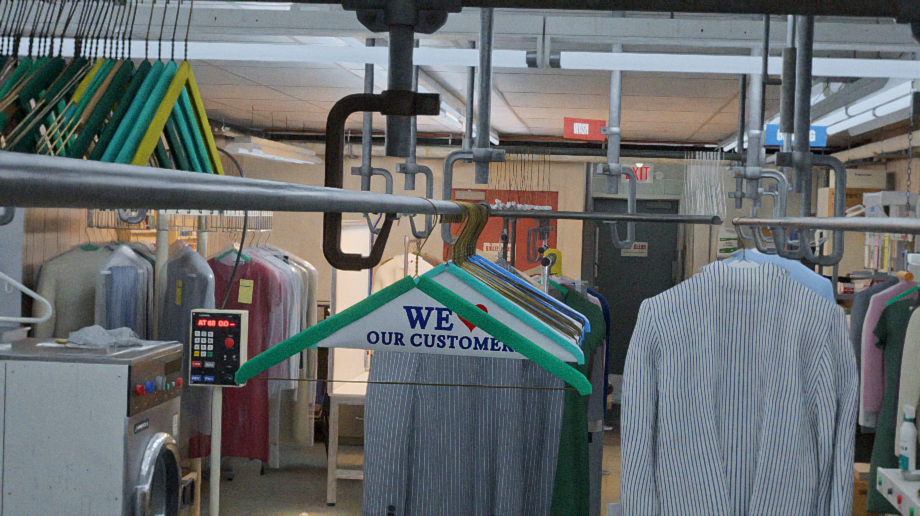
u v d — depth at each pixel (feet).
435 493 13.641
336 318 6.897
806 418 13.161
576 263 46.543
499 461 14.039
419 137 46.806
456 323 8.469
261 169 47.166
